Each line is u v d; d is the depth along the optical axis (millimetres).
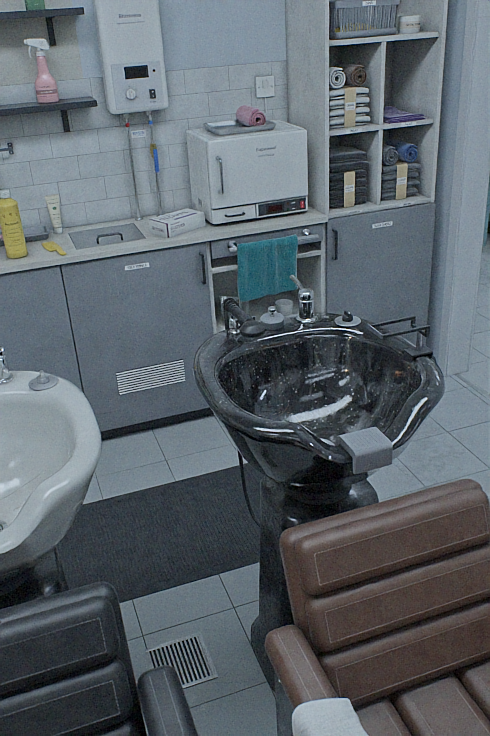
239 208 3018
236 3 3007
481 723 1414
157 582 2439
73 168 3058
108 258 2853
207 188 2968
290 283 3091
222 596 2372
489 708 1453
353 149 3183
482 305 4382
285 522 1787
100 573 2493
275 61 3154
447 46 3083
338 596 1435
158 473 3009
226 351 1839
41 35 2814
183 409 3269
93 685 1294
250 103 3195
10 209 2712
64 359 2971
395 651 1466
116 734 1313
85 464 1423
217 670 2113
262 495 1905
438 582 1491
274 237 3057
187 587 2417
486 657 1534
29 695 1268
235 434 1574
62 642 1276
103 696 1299
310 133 3089
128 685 1331
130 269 2902
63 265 2804
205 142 2874
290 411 1931
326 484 1658
